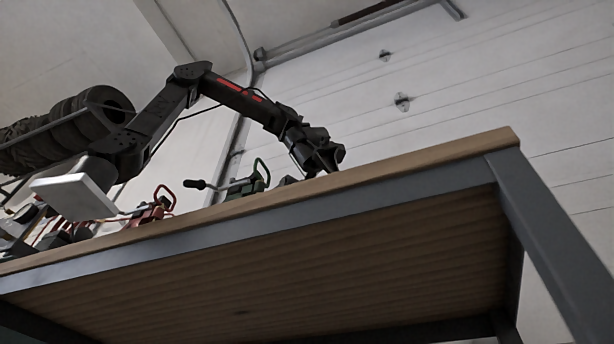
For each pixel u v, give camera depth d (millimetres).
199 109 2560
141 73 2892
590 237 777
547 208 268
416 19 2041
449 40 1698
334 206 368
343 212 356
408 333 646
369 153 1310
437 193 325
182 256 496
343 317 640
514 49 1420
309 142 738
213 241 407
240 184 762
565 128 1023
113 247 484
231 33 2623
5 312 628
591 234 780
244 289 567
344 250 471
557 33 1381
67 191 443
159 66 2523
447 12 1941
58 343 701
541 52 1333
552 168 943
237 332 714
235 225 412
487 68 1399
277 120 782
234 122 1925
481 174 320
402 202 334
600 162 898
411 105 1425
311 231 440
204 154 1985
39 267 531
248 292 575
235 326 690
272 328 692
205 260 502
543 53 1323
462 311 608
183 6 2485
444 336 618
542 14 1530
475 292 553
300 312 629
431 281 529
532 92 1189
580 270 227
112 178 501
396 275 518
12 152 2525
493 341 707
